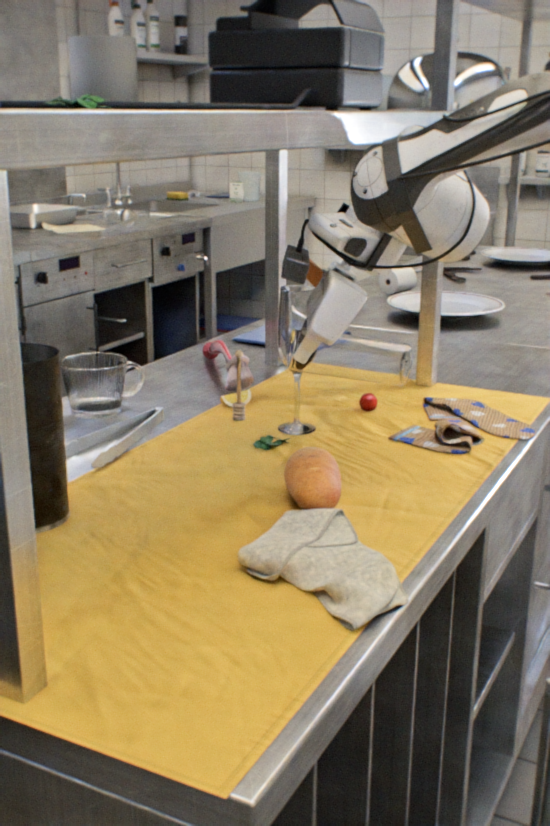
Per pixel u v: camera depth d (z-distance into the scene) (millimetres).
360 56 1168
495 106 959
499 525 1384
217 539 1059
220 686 789
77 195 4412
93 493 1183
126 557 1015
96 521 1103
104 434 1368
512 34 4453
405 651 1082
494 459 1307
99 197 4708
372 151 1043
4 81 4042
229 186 5360
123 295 4027
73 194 4418
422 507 1148
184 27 4895
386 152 1020
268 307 1749
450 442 1342
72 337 3541
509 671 1779
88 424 1443
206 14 5135
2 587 737
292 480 1126
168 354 4497
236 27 1195
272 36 1156
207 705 764
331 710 772
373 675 860
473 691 1393
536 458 1572
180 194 4946
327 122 1076
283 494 1184
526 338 2007
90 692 780
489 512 1195
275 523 1069
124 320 3835
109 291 4055
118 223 3690
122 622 887
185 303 4372
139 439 1379
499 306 2221
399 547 1042
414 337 2009
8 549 722
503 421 1455
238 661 825
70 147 692
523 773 2034
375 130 1207
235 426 1436
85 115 701
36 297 3325
